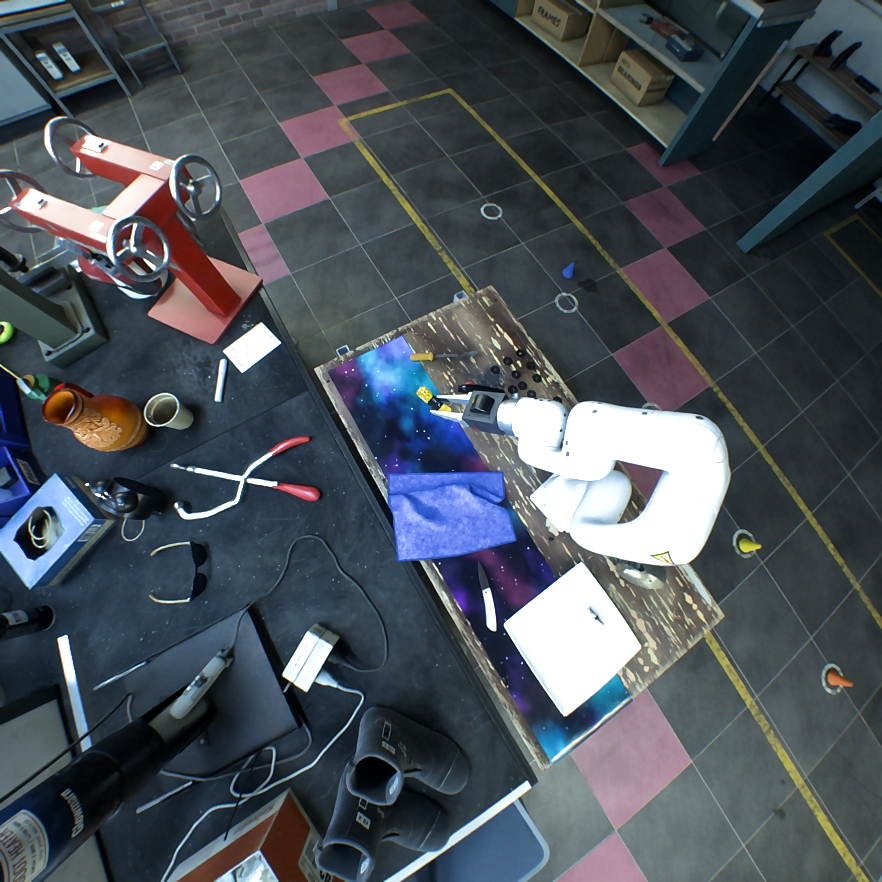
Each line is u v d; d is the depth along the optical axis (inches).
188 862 23.17
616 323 77.56
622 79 95.51
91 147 24.65
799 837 51.02
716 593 62.27
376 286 75.80
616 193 90.06
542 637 29.75
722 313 81.03
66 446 32.24
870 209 100.38
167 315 36.49
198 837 24.36
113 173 25.72
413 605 30.68
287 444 32.98
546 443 20.80
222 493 32.18
